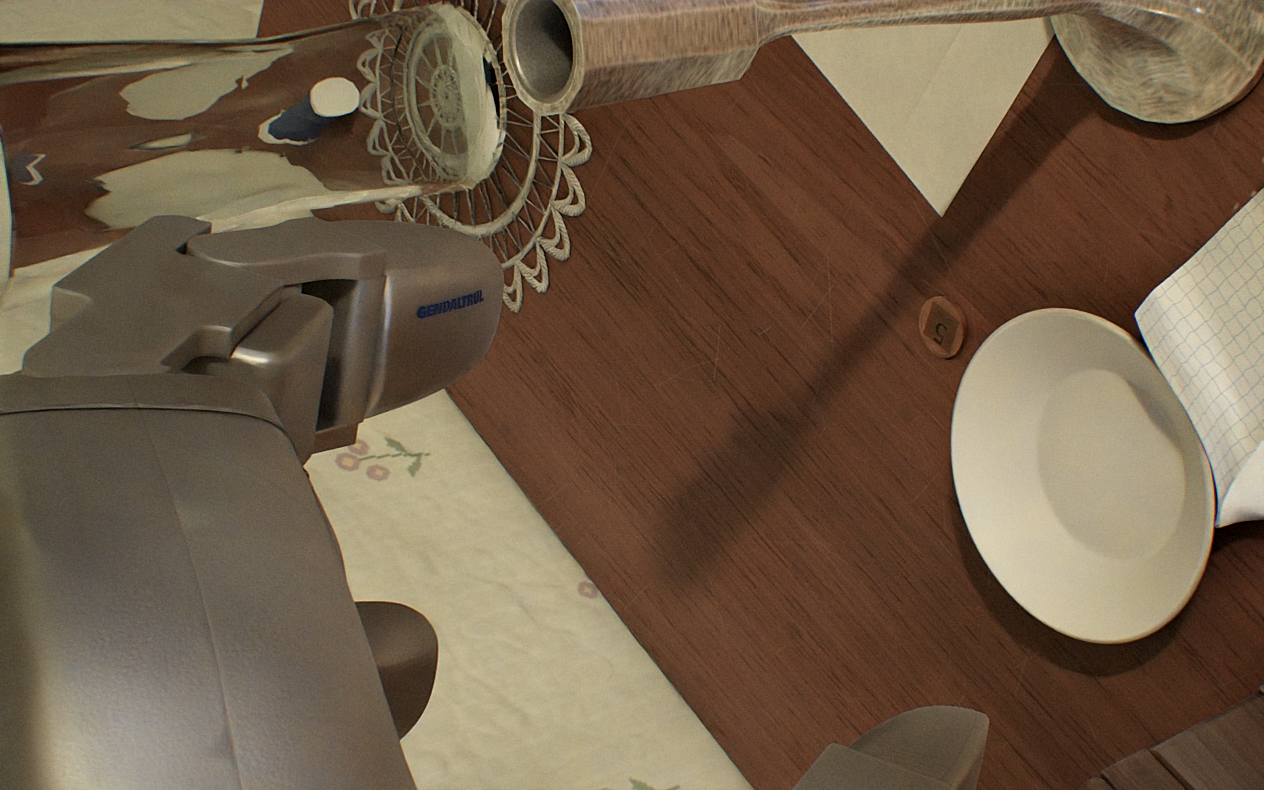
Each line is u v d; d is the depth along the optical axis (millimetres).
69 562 161
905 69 695
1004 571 674
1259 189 589
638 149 822
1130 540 647
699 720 875
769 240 770
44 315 943
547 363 905
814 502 780
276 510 177
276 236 249
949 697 741
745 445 806
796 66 738
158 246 237
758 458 802
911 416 728
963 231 689
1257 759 547
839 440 762
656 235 824
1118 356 625
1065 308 660
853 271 737
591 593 913
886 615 760
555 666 874
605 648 891
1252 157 588
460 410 979
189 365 218
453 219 942
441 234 273
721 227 791
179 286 225
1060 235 655
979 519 679
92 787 147
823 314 754
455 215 940
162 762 150
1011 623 709
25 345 924
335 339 255
